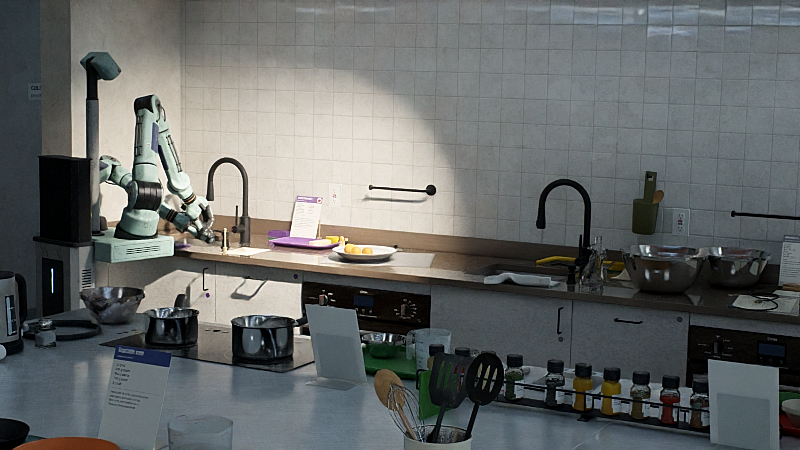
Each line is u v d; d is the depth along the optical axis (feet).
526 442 9.278
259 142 20.901
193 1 21.216
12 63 24.418
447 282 17.099
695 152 17.623
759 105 17.161
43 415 9.695
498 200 19.053
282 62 20.541
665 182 17.859
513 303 16.778
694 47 17.481
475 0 18.895
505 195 18.993
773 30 16.977
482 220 19.207
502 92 18.847
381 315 17.683
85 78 19.465
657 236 17.991
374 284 17.714
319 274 18.110
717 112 17.428
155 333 12.051
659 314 15.884
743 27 17.152
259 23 20.666
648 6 17.716
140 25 20.491
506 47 18.745
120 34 20.086
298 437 9.275
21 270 25.059
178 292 19.294
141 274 19.585
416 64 19.447
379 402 10.281
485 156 19.077
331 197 20.359
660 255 16.917
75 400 10.137
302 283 18.257
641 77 17.864
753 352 15.369
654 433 9.580
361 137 20.016
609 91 18.097
